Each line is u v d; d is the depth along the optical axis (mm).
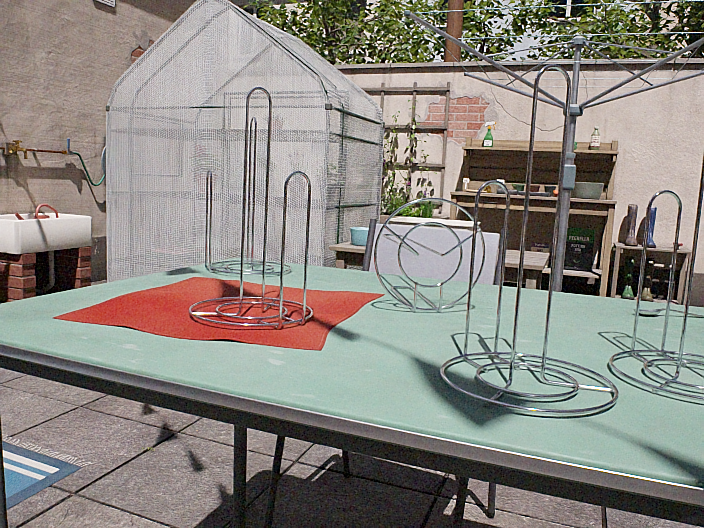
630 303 976
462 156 5332
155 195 2925
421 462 488
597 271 4819
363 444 506
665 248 4574
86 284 4008
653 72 4674
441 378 554
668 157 4706
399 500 1666
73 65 4265
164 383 526
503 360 610
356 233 2617
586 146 4876
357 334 699
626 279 4778
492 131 5207
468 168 5251
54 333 638
